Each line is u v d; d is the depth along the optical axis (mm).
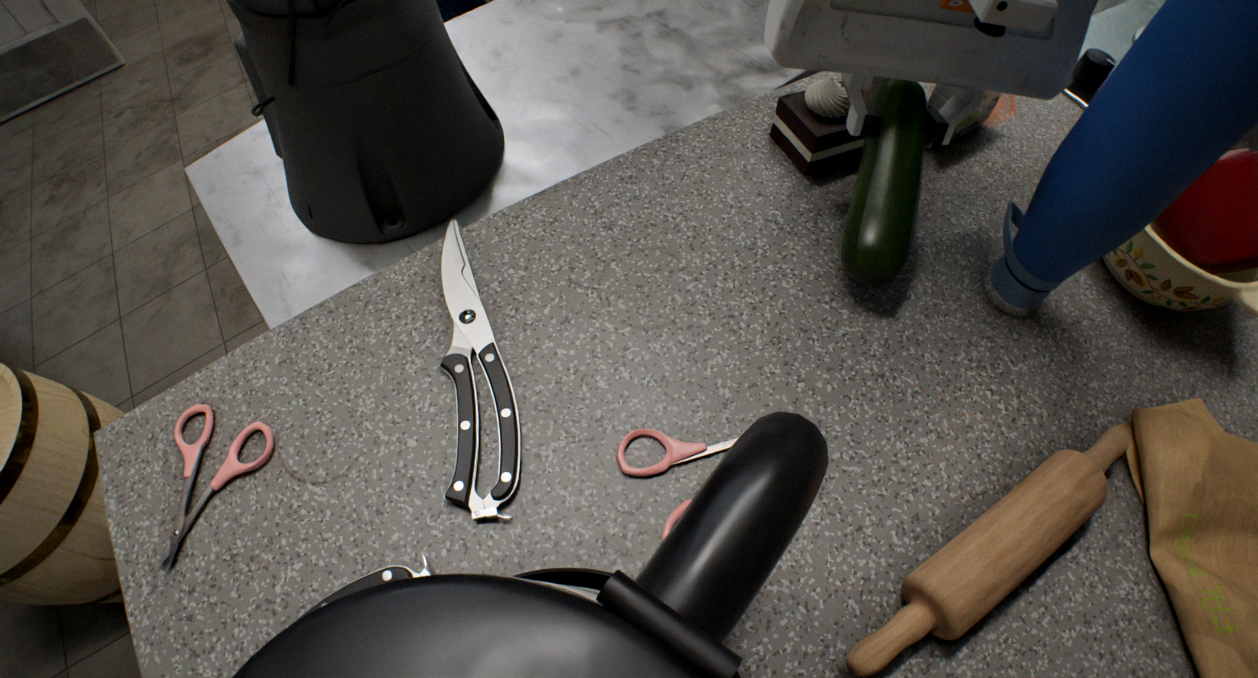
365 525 321
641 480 338
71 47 1911
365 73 429
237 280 1517
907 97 362
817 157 441
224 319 1454
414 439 348
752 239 423
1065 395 364
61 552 813
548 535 322
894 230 356
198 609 293
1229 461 312
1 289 1510
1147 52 230
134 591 295
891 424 355
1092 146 272
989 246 426
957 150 478
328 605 103
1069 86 530
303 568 308
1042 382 369
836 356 378
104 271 1540
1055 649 287
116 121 1900
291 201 558
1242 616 266
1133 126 246
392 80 449
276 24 361
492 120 616
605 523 325
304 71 409
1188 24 208
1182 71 216
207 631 287
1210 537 307
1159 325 393
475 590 104
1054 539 281
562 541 320
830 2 304
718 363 374
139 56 2120
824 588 308
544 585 107
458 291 390
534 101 648
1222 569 299
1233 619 267
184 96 1955
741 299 398
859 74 334
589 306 394
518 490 334
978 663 285
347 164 486
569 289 401
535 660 96
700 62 688
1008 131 495
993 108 478
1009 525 284
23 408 762
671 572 120
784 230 428
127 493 324
